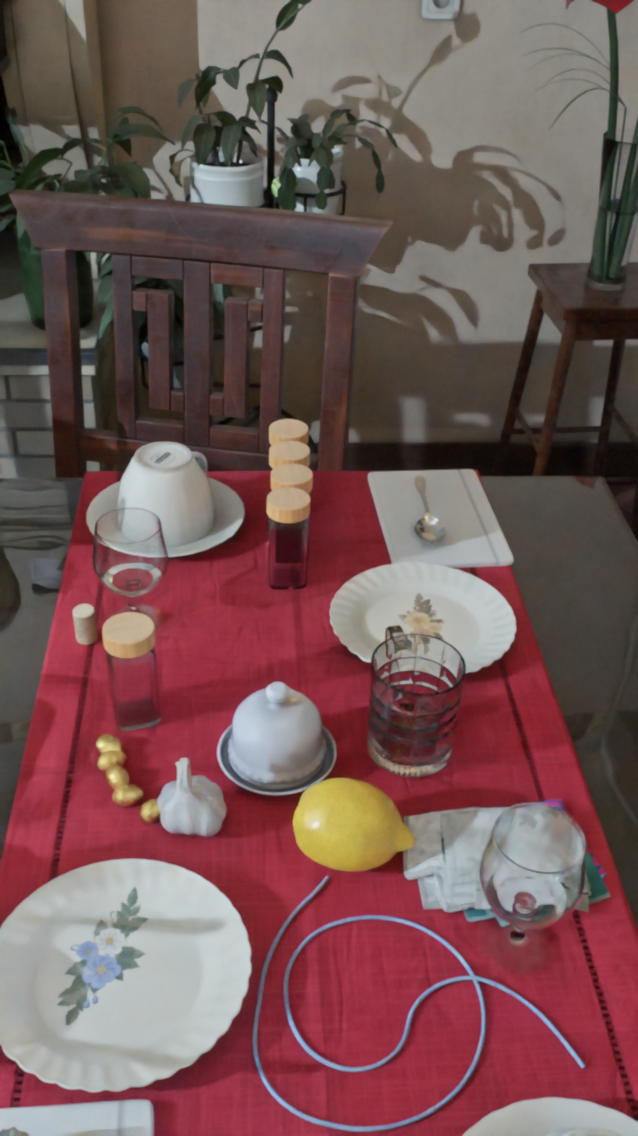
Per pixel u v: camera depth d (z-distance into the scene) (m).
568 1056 0.799
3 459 2.340
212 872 0.924
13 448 2.326
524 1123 0.740
